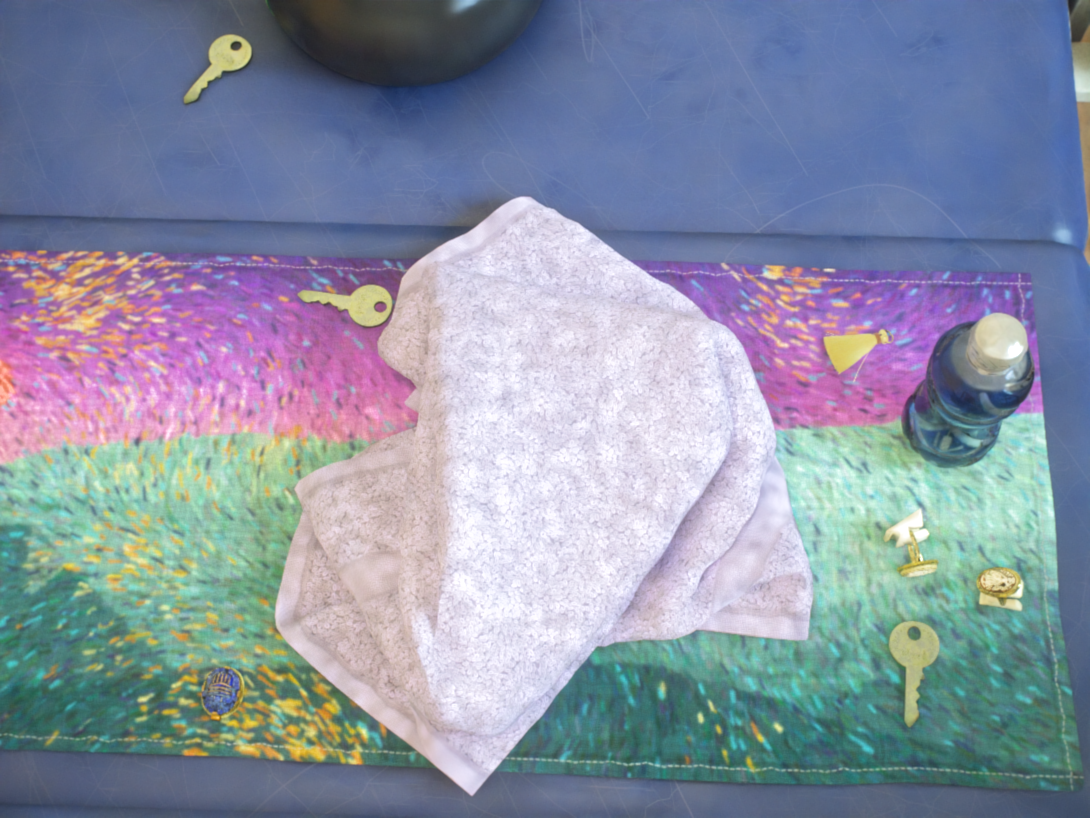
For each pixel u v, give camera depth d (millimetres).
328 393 810
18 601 772
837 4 892
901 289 826
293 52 887
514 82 877
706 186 851
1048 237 842
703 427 738
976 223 843
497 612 703
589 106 871
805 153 858
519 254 826
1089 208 1440
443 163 859
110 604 771
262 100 876
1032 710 745
